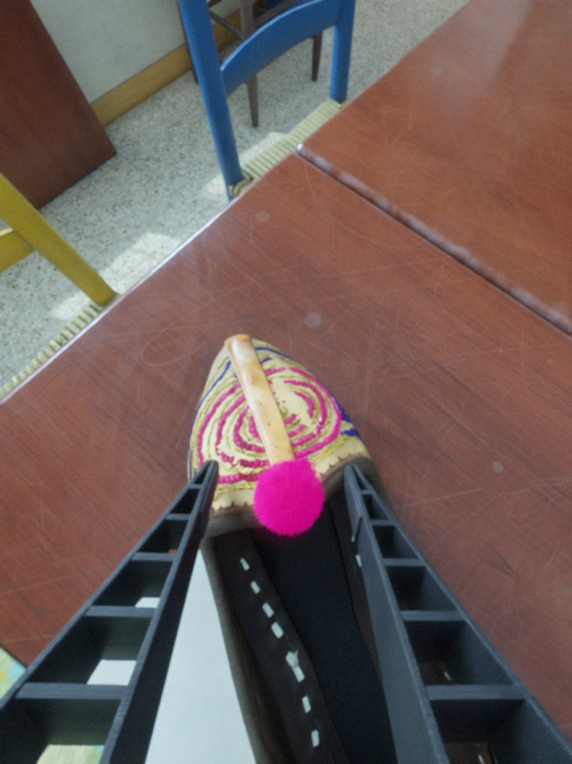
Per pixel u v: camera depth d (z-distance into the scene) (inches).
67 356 7.41
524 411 7.46
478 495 6.87
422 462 7.03
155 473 6.74
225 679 5.75
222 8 52.06
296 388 6.38
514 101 10.62
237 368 6.59
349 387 7.46
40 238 15.64
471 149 9.88
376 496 4.45
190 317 7.83
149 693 2.57
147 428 7.01
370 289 8.26
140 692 2.39
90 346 7.51
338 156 9.57
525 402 7.53
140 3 43.38
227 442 5.73
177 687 5.68
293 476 4.26
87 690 2.28
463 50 11.32
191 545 3.72
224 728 5.54
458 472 6.99
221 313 7.89
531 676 5.94
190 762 5.38
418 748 2.31
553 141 10.14
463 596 6.29
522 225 9.08
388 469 6.95
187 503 4.38
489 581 6.39
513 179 9.58
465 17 11.91
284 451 5.36
